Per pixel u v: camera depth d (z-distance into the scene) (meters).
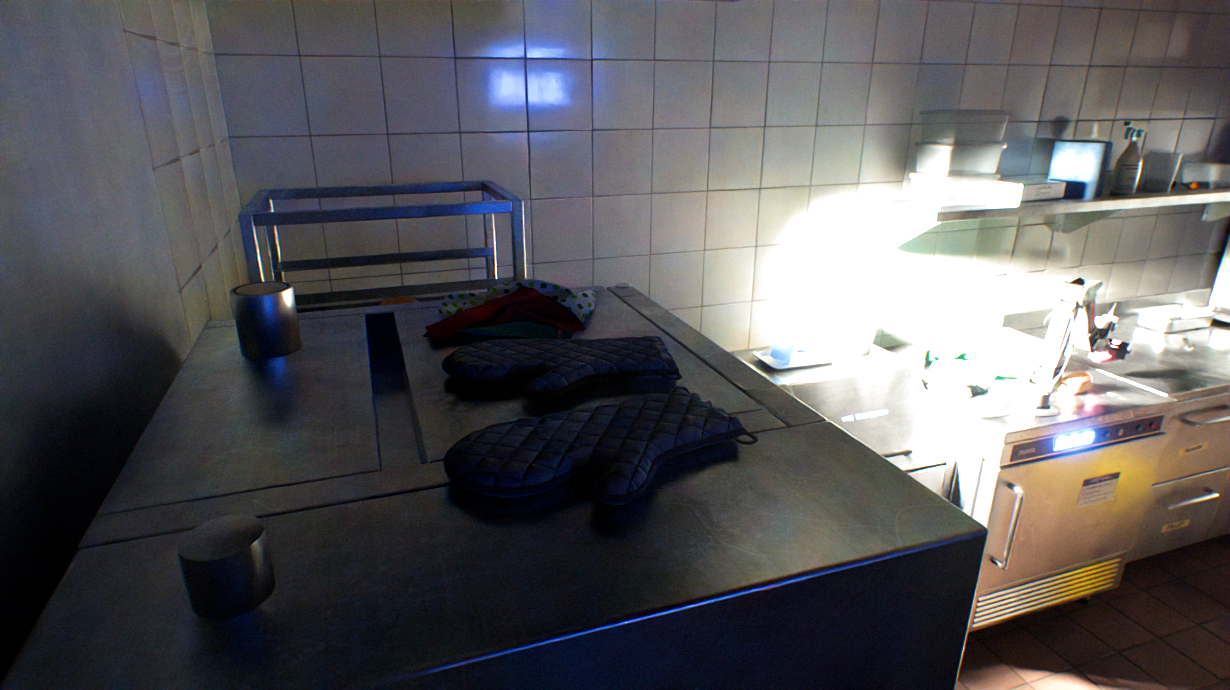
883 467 0.696
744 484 0.667
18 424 0.617
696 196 2.381
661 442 0.693
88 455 0.754
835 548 0.574
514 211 1.551
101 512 0.623
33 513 0.624
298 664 0.458
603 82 2.157
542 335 1.037
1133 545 2.571
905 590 0.588
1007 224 2.875
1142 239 3.166
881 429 2.314
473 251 1.921
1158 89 2.909
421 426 0.782
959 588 0.612
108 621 0.495
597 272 2.352
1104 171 2.677
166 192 1.193
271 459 0.712
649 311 1.198
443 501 0.639
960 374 2.511
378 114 1.980
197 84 1.554
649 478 0.643
